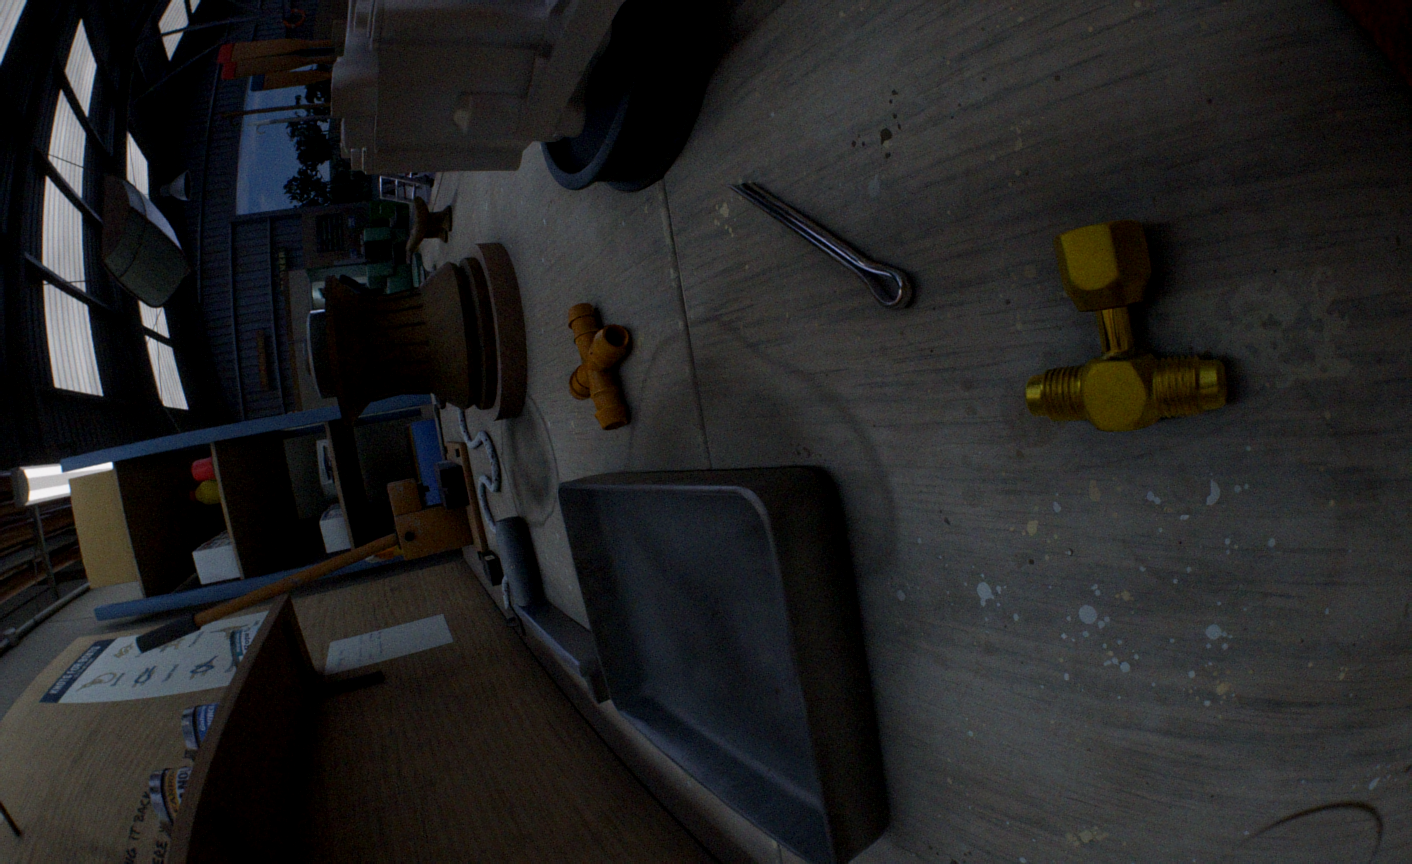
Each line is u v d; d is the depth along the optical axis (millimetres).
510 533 515
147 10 4303
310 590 1125
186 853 129
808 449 174
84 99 3199
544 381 396
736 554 212
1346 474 56
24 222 1869
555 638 412
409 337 399
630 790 398
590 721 499
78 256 3704
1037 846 114
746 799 204
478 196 510
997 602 124
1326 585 59
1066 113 91
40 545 872
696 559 240
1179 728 84
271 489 1569
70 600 898
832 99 140
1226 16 57
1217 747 75
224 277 8853
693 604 250
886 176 132
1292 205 59
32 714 232
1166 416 87
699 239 204
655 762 361
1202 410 75
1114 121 83
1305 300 61
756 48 160
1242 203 67
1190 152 73
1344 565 56
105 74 3675
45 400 2658
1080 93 87
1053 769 111
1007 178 105
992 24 98
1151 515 91
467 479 803
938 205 121
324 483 1411
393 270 999
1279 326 66
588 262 295
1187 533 85
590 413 327
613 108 201
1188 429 83
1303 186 56
